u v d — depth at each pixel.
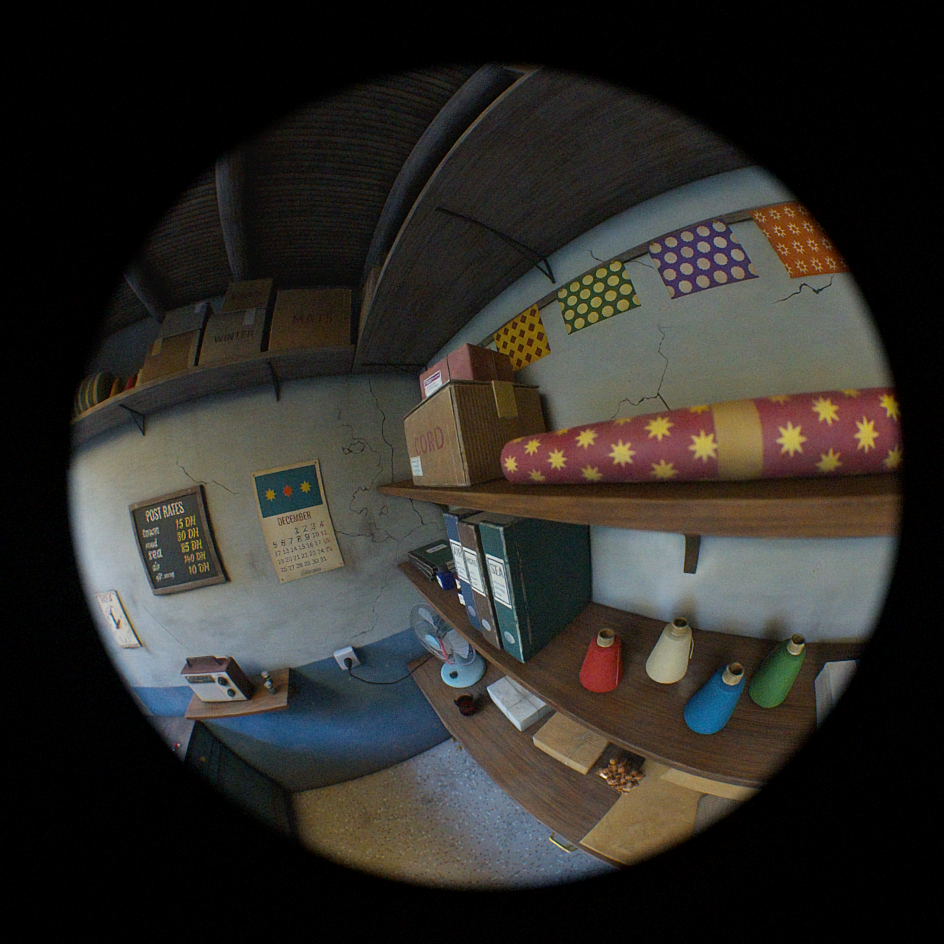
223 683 0.239
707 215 0.099
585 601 0.425
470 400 0.331
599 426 0.170
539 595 0.336
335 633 0.660
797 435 0.052
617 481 0.168
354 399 0.765
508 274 0.404
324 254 0.485
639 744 0.117
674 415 0.122
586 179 0.144
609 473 0.164
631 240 0.217
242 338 0.379
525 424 0.399
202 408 0.403
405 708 0.766
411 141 0.164
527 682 0.275
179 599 0.283
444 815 0.321
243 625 0.442
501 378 0.411
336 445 0.728
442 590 0.616
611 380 0.342
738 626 0.191
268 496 0.571
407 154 0.206
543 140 0.084
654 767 0.184
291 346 0.479
